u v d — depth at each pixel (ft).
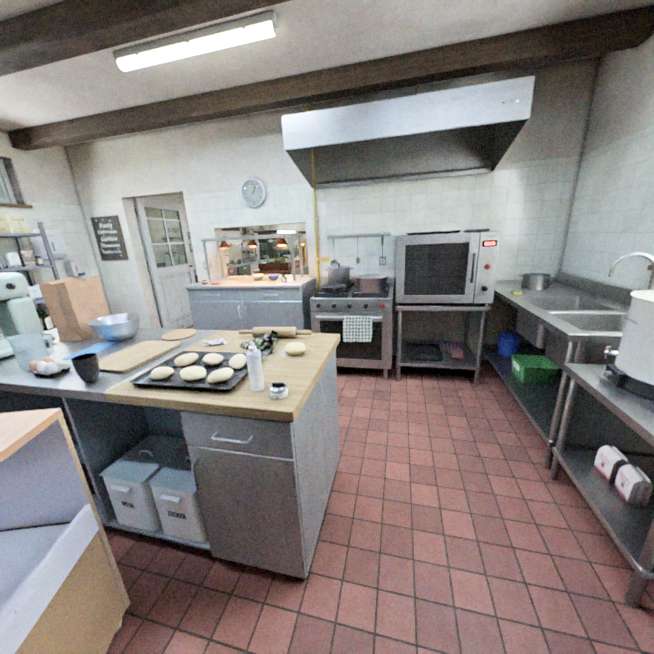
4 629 2.315
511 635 3.513
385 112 7.024
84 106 9.110
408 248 8.272
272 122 10.258
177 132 11.158
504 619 3.660
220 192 11.444
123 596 3.740
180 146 11.290
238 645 3.550
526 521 4.861
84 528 3.191
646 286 6.175
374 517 5.066
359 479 5.871
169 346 5.033
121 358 4.601
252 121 10.404
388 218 10.275
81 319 5.723
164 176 11.809
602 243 7.552
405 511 5.146
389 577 4.171
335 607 3.865
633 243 6.548
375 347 9.425
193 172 11.472
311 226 10.994
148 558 4.592
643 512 4.220
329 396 4.987
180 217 16.290
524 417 7.514
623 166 6.901
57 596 2.824
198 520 4.244
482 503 5.221
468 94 6.551
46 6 5.314
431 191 9.716
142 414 5.347
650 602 3.749
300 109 9.929
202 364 4.329
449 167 9.281
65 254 12.249
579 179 8.599
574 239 8.772
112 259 13.534
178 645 3.578
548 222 9.202
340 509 5.248
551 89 8.271
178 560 4.541
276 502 3.598
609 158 7.375
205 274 12.685
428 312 10.903
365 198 10.261
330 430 5.129
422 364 9.323
